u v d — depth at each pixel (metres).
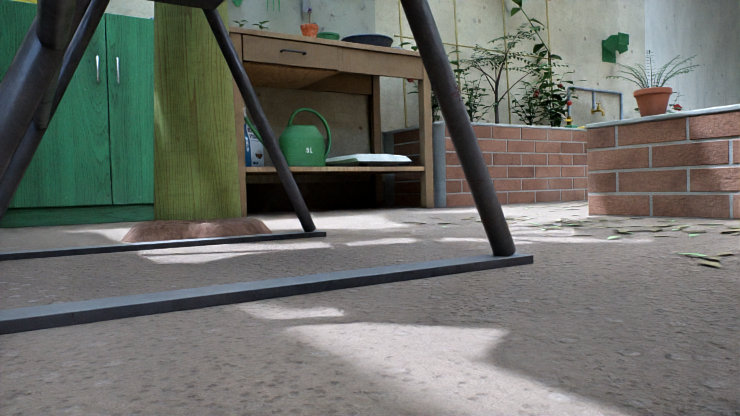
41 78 0.473
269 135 1.254
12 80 0.462
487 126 3.102
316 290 0.599
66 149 2.145
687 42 5.260
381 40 3.008
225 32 1.200
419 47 0.704
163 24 1.339
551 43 4.254
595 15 4.532
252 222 1.384
